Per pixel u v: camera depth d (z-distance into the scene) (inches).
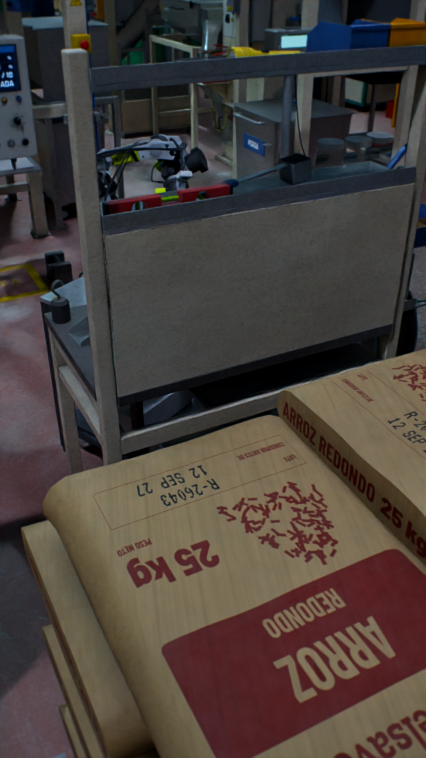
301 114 169.72
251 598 33.71
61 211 179.80
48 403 115.44
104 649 36.92
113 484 40.39
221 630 32.04
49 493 41.54
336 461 46.45
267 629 32.17
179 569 35.04
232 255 62.89
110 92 173.09
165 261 60.01
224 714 28.50
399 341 98.36
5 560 86.69
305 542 36.62
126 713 34.68
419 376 50.25
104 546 36.65
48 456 103.88
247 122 186.39
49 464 102.34
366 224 68.36
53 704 70.44
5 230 181.38
